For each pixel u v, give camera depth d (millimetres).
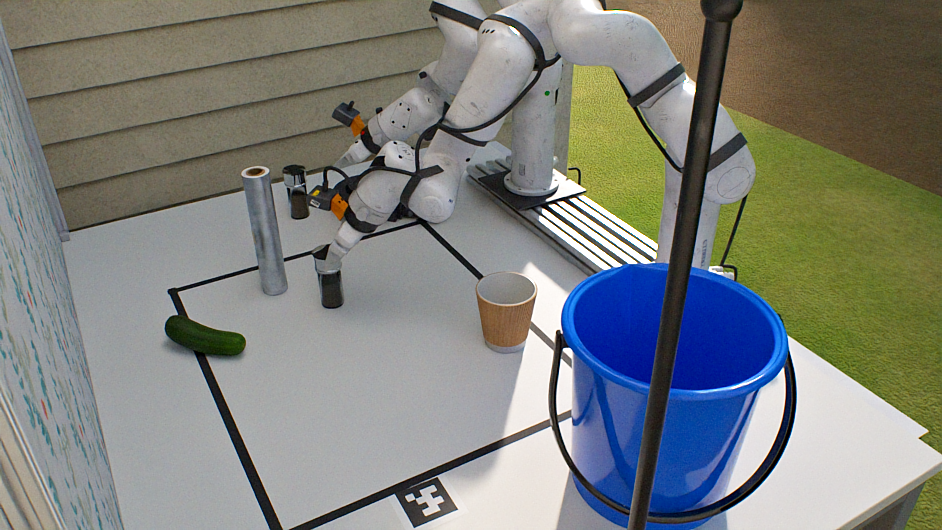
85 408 1005
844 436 1136
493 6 2110
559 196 1697
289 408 1201
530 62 1114
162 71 1737
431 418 1180
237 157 1935
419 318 1398
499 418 1178
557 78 1579
